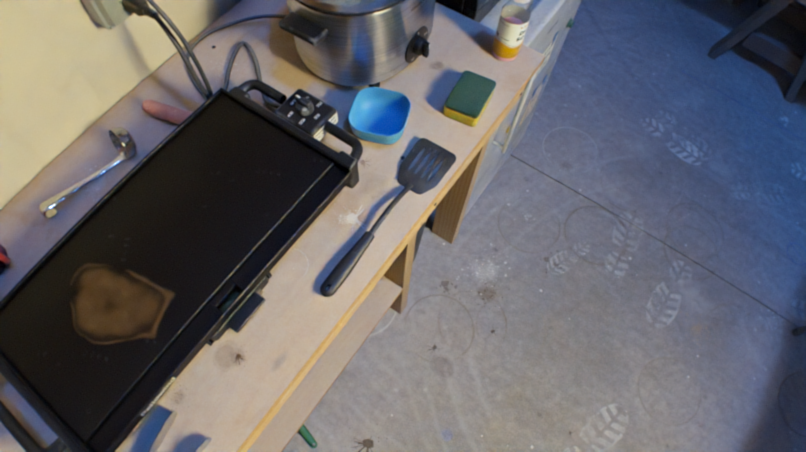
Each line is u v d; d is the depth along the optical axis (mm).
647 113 2027
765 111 2060
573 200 1834
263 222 685
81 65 762
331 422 1482
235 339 684
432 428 1479
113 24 719
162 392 590
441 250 1736
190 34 928
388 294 1350
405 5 749
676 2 2359
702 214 1820
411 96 878
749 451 1445
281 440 1183
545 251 1741
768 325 1630
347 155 741
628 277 1703
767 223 1809
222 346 679
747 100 2084
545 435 1474
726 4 2376
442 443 1461
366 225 765
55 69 724
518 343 1597
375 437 1466
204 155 732
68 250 661
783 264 1733
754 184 1886
